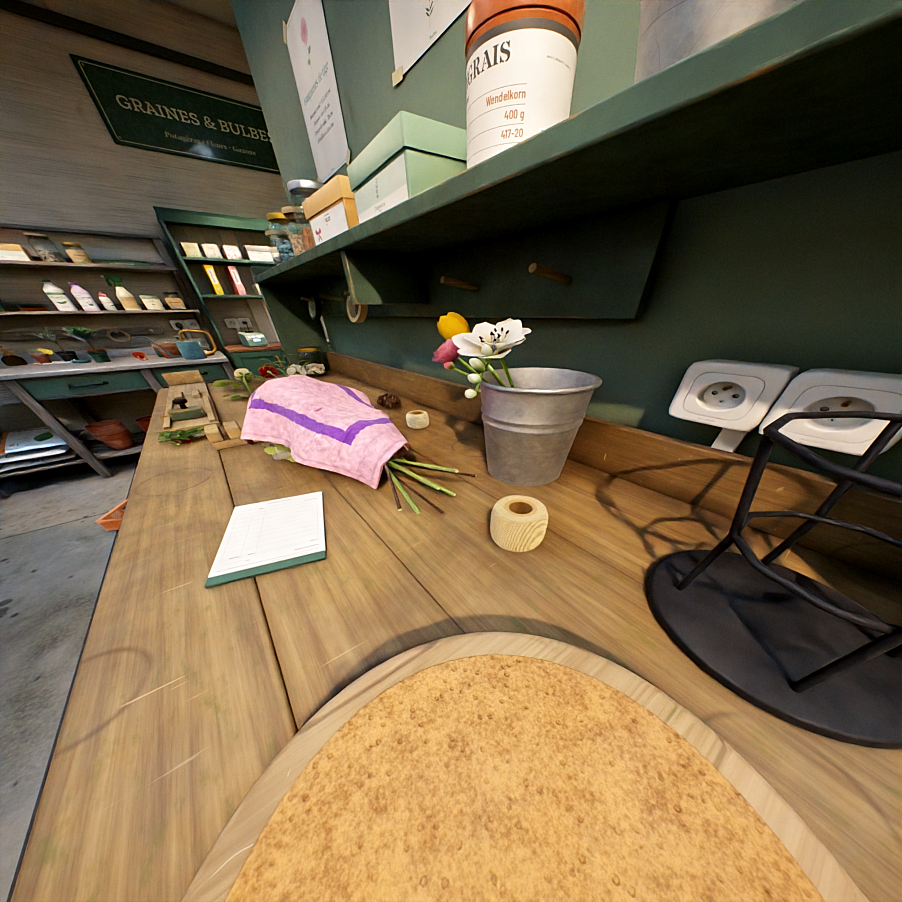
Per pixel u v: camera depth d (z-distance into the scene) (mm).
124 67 1637
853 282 253
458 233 407
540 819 129
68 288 1904
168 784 169
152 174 1862
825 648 220
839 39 118
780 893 112
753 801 134
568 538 344
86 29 1520
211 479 479
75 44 1534
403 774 142
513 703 167
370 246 479
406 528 364
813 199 250
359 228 424
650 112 165
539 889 113
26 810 666
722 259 305
